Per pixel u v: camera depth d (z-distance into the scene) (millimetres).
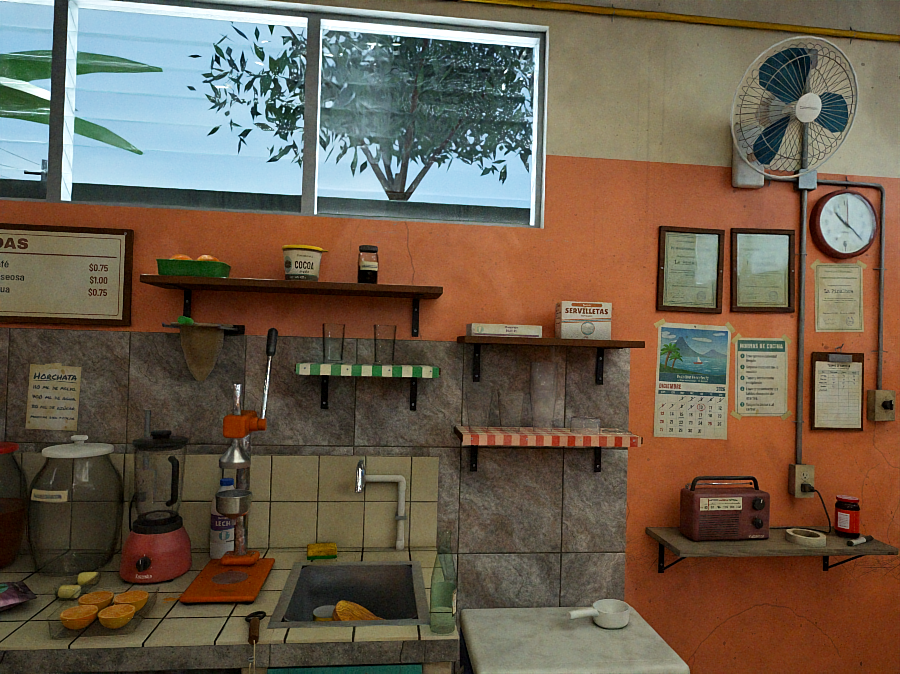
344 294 1897
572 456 2024
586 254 2037
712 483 1983
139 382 1872
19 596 1406
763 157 2077
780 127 1811
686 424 2069
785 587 2104
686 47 2086
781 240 2112
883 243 2141
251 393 1909
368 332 1953
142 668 1277
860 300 2147
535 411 2011
